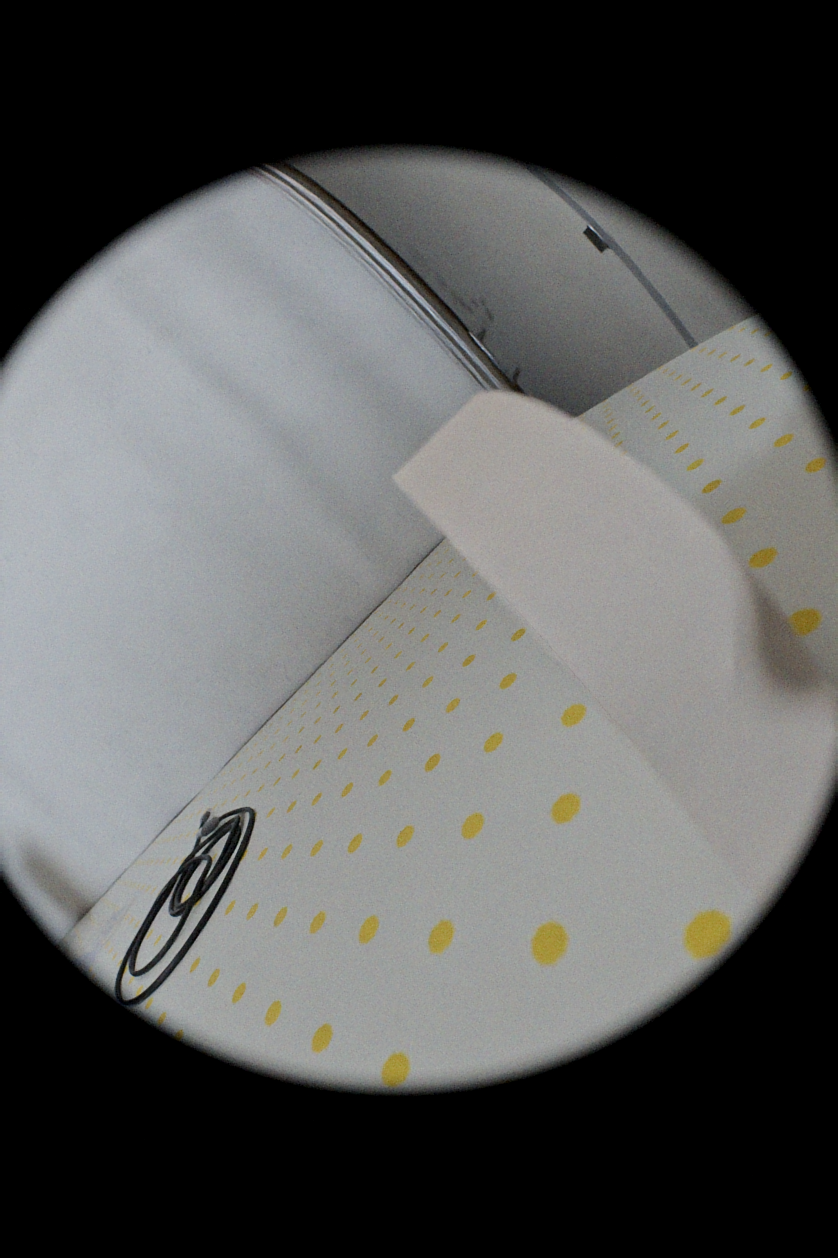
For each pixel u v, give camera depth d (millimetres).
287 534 663
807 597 99
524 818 125
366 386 659
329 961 137
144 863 561
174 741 645
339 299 643
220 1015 152
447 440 63
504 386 664
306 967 143
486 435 55
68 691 610
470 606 322
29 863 613
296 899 187
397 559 699
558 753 136
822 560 102
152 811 660
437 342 663
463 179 643
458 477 55
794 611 100
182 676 648
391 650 406
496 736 170
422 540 703
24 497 577
